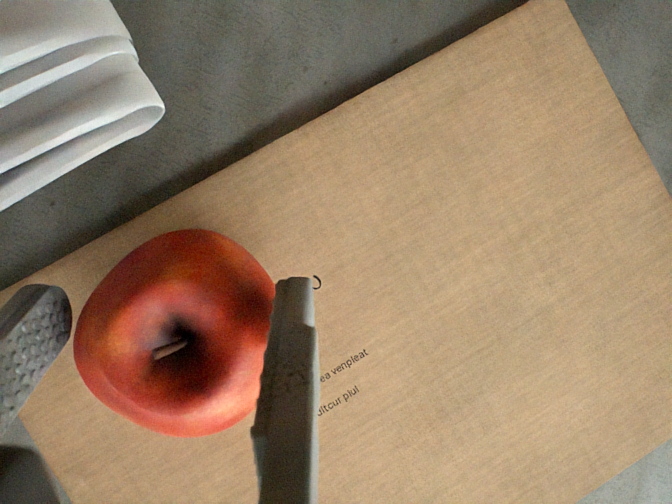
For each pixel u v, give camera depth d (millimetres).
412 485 228
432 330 230
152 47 222
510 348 233
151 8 222
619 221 240
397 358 228
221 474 219
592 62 239
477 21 238
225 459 219
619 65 246
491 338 233
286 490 97
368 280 227
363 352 226
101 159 219
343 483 224
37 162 174
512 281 234
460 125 232
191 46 224
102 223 219
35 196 216
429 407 229
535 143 236
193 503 217
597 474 237
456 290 231
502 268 233
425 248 230
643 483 245
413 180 229
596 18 245
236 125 226
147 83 168
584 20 244
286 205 223
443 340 230
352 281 226
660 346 242
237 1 226
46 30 155
